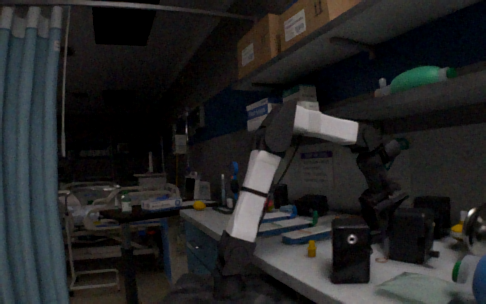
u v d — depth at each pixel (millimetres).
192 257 1526
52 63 1499
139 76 4683
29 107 1450
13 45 1506
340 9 1024
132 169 7263
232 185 1486
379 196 742
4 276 1335
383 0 751
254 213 652
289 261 705
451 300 402
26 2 1481
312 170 1524
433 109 846
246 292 687
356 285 525
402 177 1014
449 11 775
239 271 620
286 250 799
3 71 1398
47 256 1554
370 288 503
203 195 2727
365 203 823
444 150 855
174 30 3118
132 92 5639
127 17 2697
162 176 4387
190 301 646
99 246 3276
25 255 1382
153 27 2996
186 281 771
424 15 820
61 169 6169
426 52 896
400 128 1025
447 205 745
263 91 2003
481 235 462
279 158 663
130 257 1849
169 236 2527
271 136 647
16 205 1404
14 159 1505
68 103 6069
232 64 2487
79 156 6786
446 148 848
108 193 4885
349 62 1251
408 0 739
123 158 7192
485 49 703
